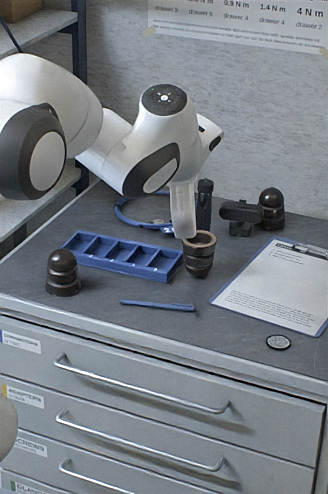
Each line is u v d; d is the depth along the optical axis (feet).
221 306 5.739
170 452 5.863
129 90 7.132
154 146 4.500
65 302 5.755
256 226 6.697
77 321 5.648
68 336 5.816
